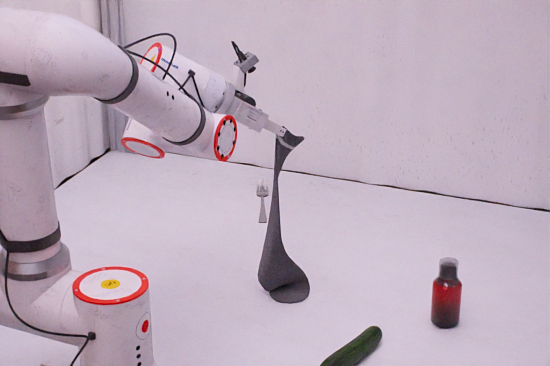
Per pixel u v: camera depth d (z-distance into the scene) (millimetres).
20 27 1503
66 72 1492
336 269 2267
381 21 2488
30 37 1490
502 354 1971
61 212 2520
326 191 2619
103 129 2829
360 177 2668
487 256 2315
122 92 1566
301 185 2651
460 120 2512
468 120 2504
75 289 1672
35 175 1628
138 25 2739
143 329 1685
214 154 1841
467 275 2240
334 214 2504
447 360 1955
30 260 1682
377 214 2503
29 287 1689
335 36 2547
